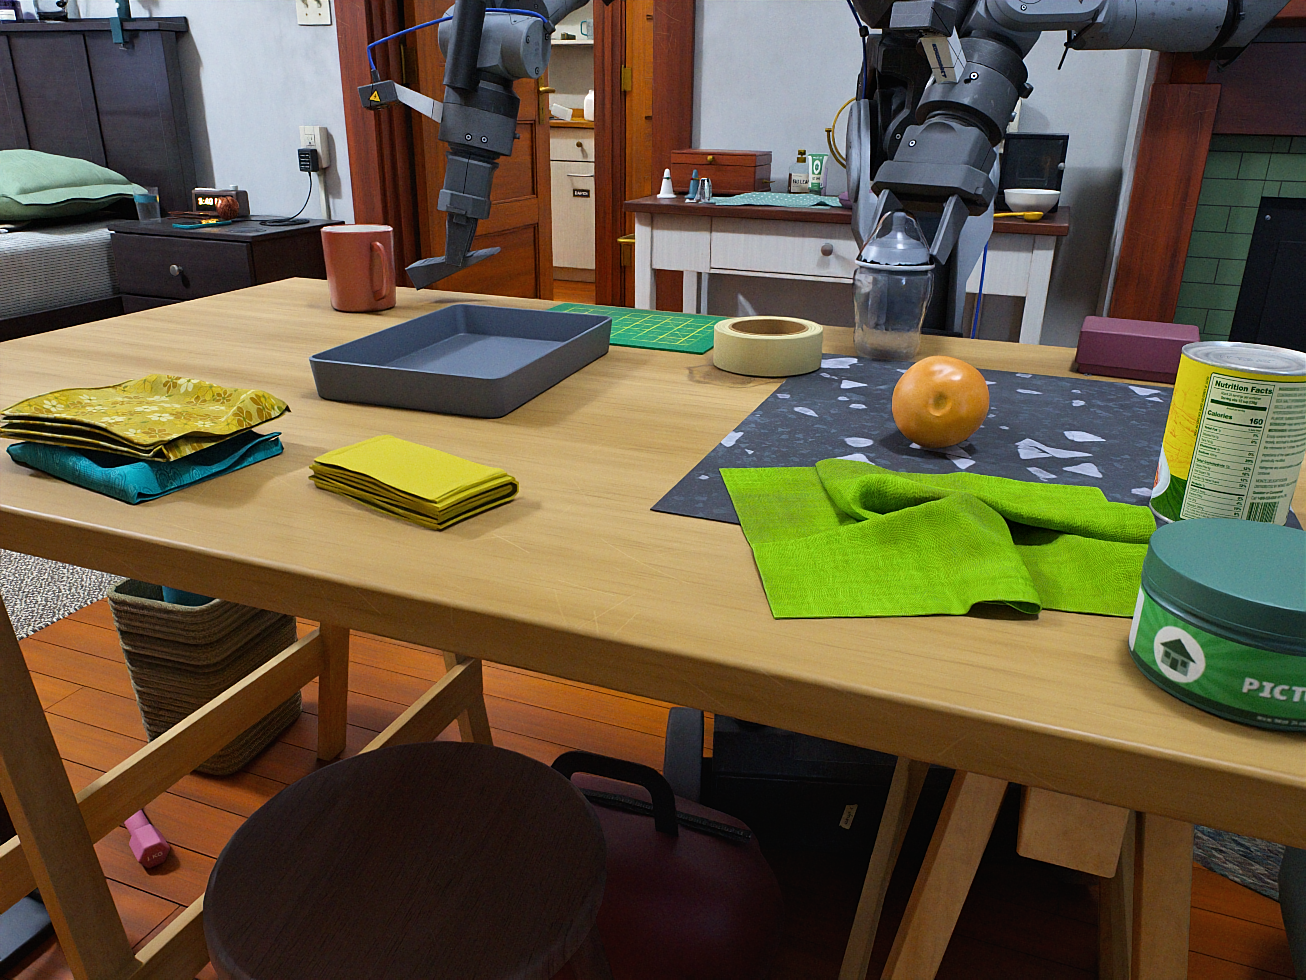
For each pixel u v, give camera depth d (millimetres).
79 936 871
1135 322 974
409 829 779
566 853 754
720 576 538
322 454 711
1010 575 512
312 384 882
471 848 760
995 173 1203
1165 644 432
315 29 2897
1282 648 397
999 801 491
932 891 523
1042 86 2276
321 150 2983
